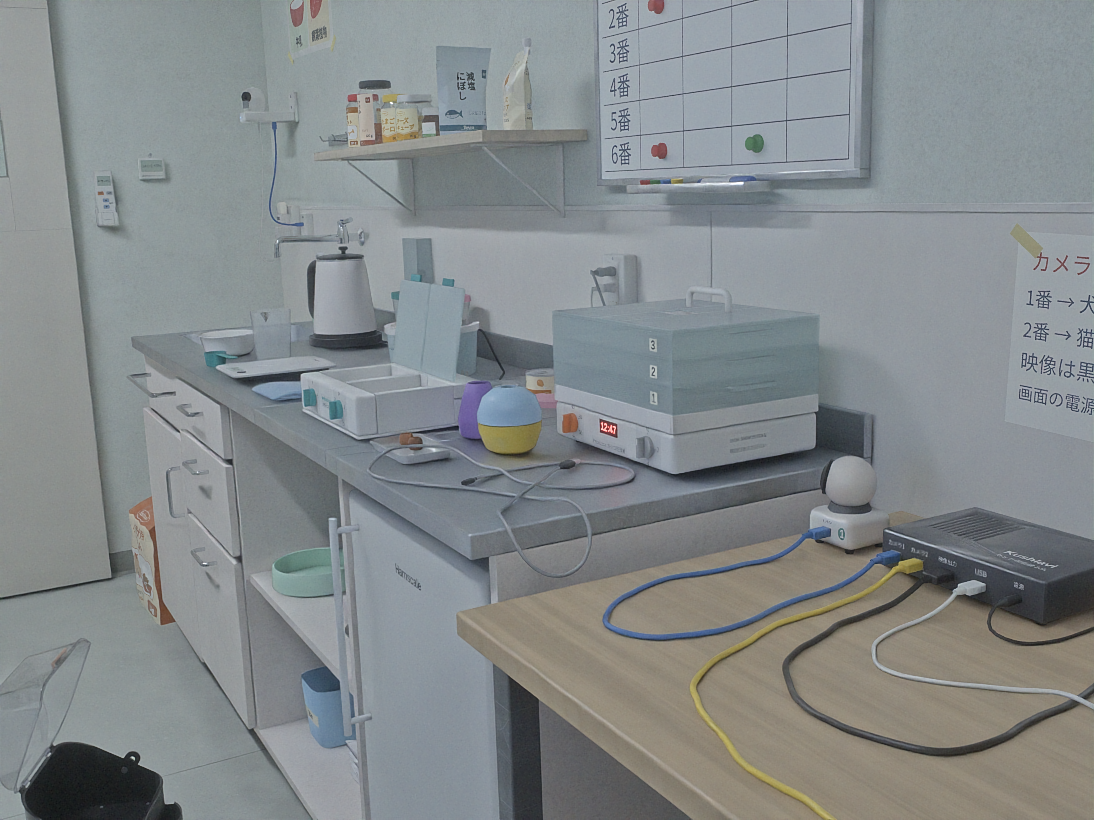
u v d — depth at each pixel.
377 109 2.694
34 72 3.368
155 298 3.686
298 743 2.362
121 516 3.740
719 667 1.010
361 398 1.691
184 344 2.906
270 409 1.981
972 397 1.352
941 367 1.388
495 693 1.168
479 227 2.475
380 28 2.832
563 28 2.067
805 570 1.254
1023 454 1.298
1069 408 1.237
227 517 2.351
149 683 2.911
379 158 2.701
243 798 2.339
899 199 1.414
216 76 3.673
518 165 2.283
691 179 1.752
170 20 3.579
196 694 2.838
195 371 2.446
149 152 3.609
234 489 2.331
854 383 1.523
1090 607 1.101
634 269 1.946
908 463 1.455
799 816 0.770
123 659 3.069
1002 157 1.274
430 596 1.433
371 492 1.493
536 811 1.180
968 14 1.291
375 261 3.065
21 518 3.541
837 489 1.304
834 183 1.510
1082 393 1.220
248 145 3.756
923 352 1.411
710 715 0.920
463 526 1.255
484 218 2.448
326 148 3.305
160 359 2.753
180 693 2.846
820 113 1.494
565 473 1.472
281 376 2.340
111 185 3.540
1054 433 1.259
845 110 1.454
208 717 2.710
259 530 2.358
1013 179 1.265
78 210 3.533
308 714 2.377
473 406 1.671
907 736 0.875
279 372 2.301
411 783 1.586
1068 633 1.060
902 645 1.045
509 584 1.258
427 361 1.858
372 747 1.726
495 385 1.964
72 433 3.576
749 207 1.665
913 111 1.378
